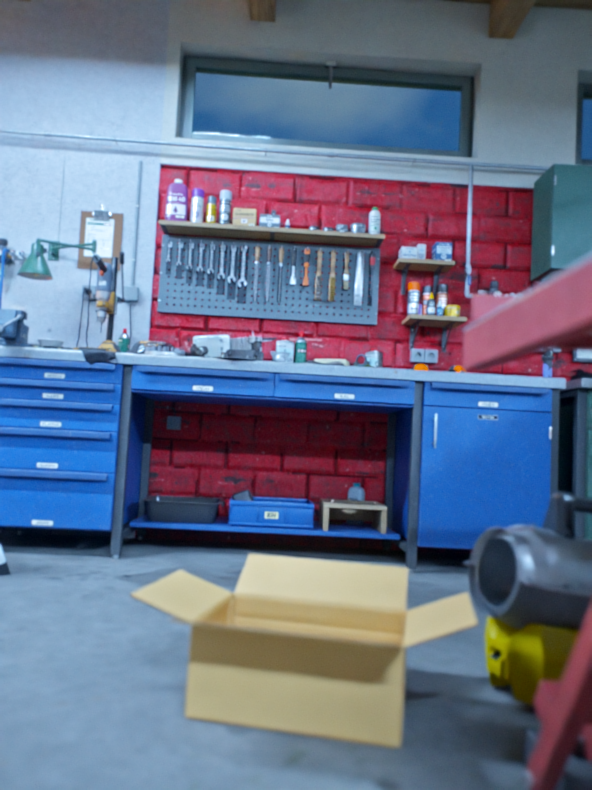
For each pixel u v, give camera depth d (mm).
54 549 3048
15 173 3630
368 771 1105
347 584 1563
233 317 3626
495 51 3786
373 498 3584
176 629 1862
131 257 3622
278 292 3619
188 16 3731
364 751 1176
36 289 3589
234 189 3679
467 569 3096
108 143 3662
